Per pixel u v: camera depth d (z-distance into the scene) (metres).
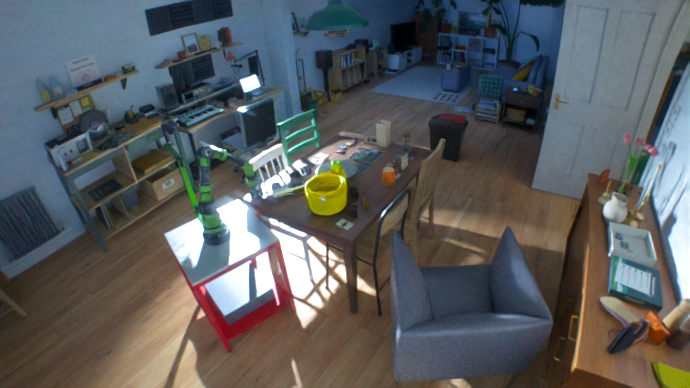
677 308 1.028
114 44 2.953
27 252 2.583
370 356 1.995
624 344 1.003
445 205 3.267
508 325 1.308
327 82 5.926
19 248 2.581
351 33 6.451
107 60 2.944
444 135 3.865
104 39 2.846
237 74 4.479
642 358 0.993
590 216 1.736
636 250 1.459
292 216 2.020
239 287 2.198
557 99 2.826
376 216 2.002
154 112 3.350
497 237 2.829
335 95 5.825
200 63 3.899
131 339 2.082
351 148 2.733
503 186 3.483
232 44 4.055
